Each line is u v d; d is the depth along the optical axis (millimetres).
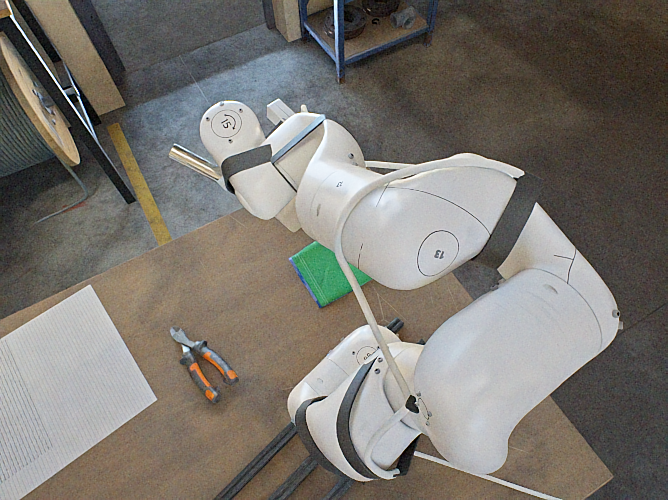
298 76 2501
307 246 1055
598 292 343
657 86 2379
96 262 1962
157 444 865
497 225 368
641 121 2264
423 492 812
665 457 1530
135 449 862
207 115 574
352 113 2352
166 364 940
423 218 343
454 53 2555
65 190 2160
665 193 2049
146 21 2781
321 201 414
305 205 437
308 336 960
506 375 307
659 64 2459
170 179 2174
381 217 349
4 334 983
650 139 2205
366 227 357
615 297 1813
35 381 931
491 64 2501
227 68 2551
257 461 828
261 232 1091
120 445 866
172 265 1054
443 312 977
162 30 2734
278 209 574
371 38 2440
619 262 1888
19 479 843
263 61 2571
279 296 1007
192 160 769
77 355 955
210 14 2797
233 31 2710
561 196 2058
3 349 966
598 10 2700
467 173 368
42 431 883
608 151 2177
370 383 485
